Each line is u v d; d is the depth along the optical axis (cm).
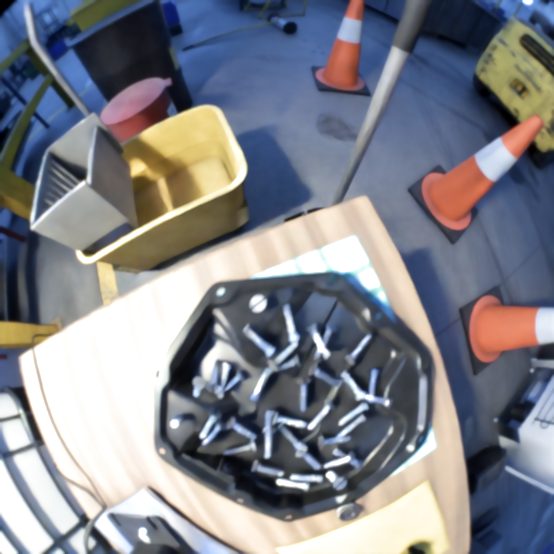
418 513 19.7
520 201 102.7
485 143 111.2
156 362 24.1
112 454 21.2
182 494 20.7
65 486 43.8
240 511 20.5
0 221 95.6
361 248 26.9
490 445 74.2
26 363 22.7
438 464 21.7
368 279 26.2
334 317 24.8
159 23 47.1
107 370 23.6
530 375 77.3
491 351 79.1
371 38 137.2
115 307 25.2
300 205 95.2
